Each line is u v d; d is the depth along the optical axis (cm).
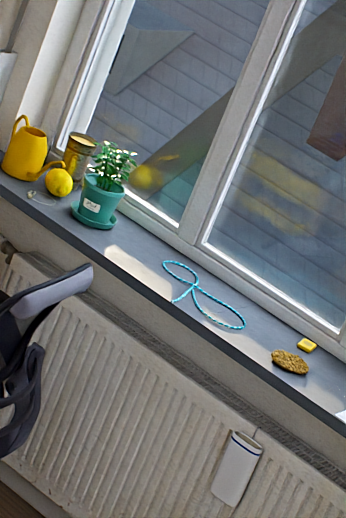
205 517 413.4
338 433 402.4
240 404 410.4
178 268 428.3
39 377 419.8
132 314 437.0
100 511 433.5
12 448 408.9
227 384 420.7
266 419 409.5
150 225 445.7
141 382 421.1
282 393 387.7
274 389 412.4
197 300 412.7
